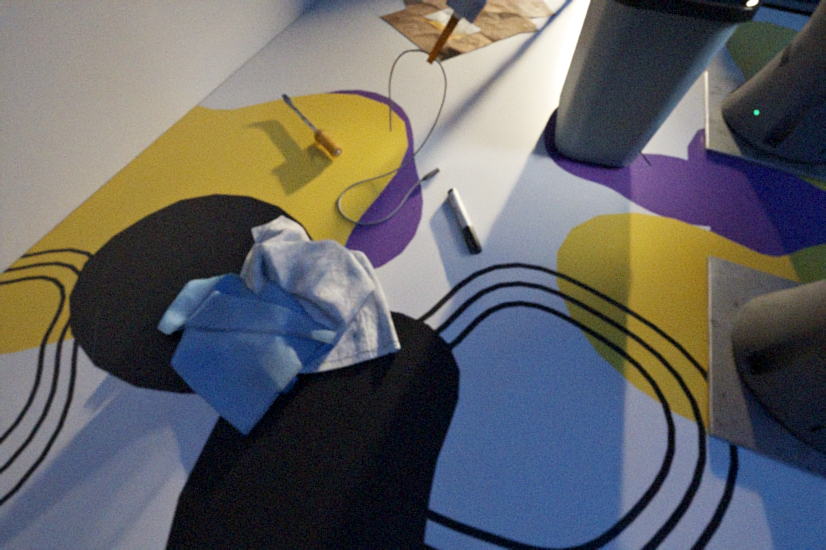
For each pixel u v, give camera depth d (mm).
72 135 618
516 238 662
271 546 424
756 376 520
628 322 585
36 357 524
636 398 525
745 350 539
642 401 523
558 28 1047
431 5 1082
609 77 612
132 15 642
